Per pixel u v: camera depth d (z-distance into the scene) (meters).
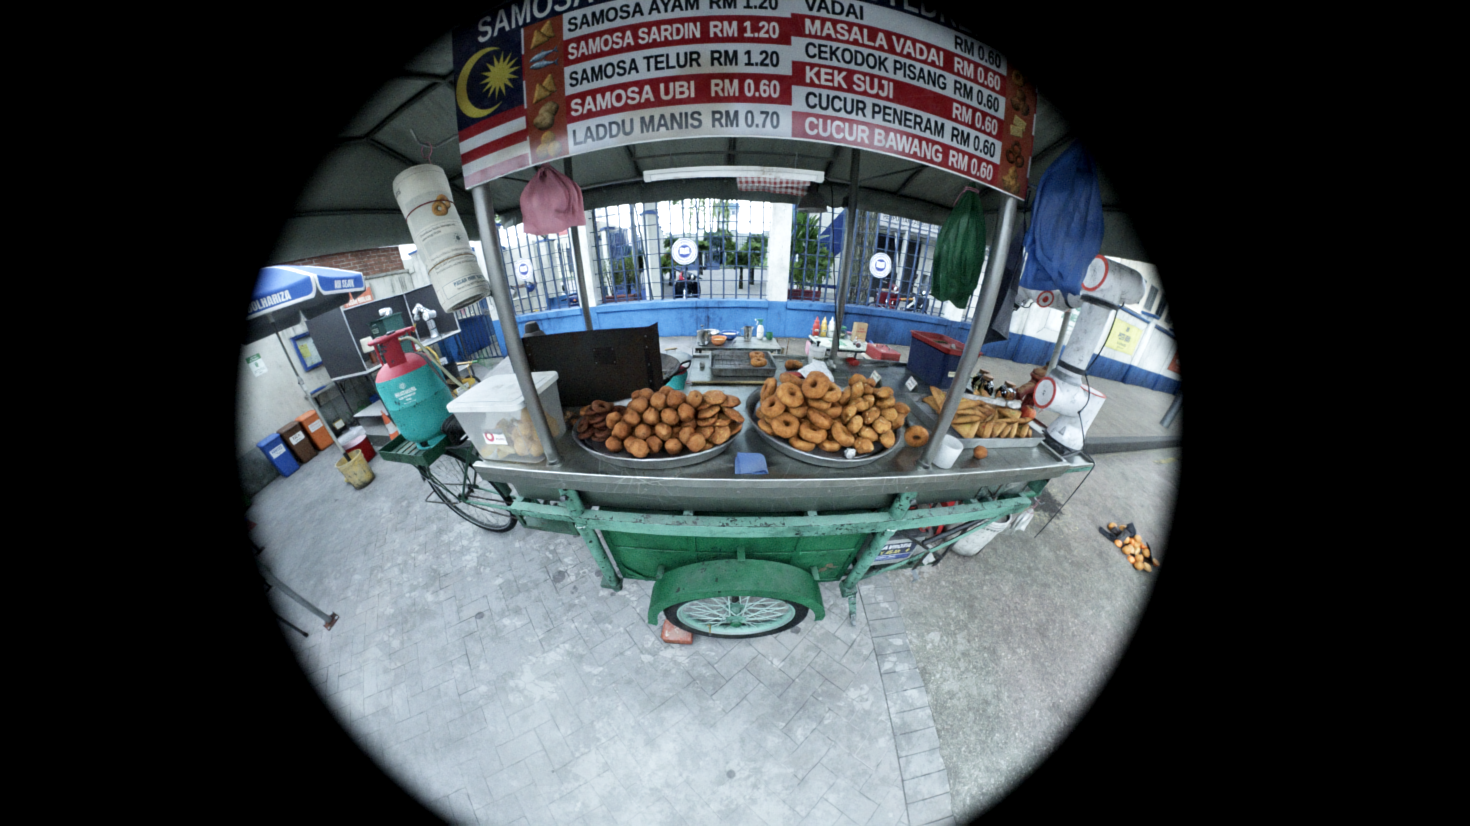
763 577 0.768
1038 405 0.647
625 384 0.847
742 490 0.592
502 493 1.301
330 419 2.541
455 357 4.857
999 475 0.545
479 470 0.613
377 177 0.505
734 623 0.906
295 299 0.790
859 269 5.238
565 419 0.821
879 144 0.261
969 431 0.646
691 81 0.234
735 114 0.260
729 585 0.747
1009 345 4.015
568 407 0.897
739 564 0.803
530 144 0.274
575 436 0.669
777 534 0.733
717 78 0.231
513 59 0.191
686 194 1.205
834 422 0.653
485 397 0.567
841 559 0.891
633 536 0.850
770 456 0.660
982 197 0.870
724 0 0.160
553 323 4.436
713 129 0.274
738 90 0.240
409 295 3.425
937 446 0.549
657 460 0.588
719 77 0.230
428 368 0.940
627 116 0.262
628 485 0.602
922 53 0.168
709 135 0.279
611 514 0.742
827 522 0.702
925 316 3.969
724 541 0.837
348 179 0.406
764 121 0.263
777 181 0.833
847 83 0.218
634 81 0.232
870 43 0.176
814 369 1.041
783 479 0.569
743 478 0.575
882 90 0.215
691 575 0.812
